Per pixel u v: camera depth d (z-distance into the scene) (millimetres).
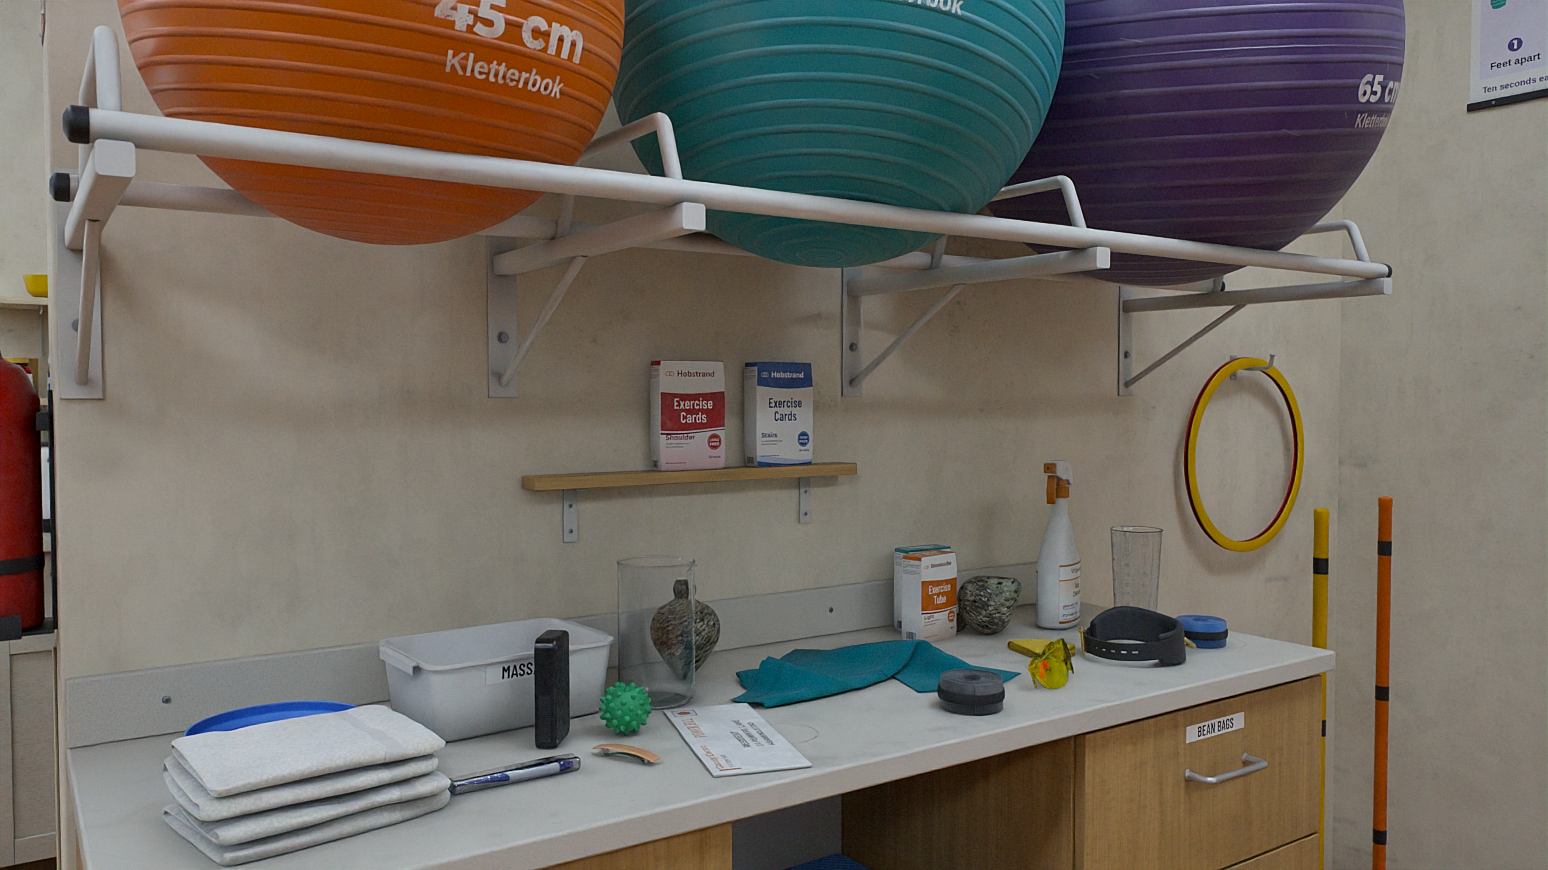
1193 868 1534
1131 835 1459
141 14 923
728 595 1719
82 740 1233
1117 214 1559
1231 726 1573
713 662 1621
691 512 1679
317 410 1379
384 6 880
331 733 1056
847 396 1831
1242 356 2437
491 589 1509
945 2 1127
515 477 1524
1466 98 2414
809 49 1124
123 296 1261
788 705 1398
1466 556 2432
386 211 1007
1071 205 1444
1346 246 2636
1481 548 2407
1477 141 2398
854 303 1833
